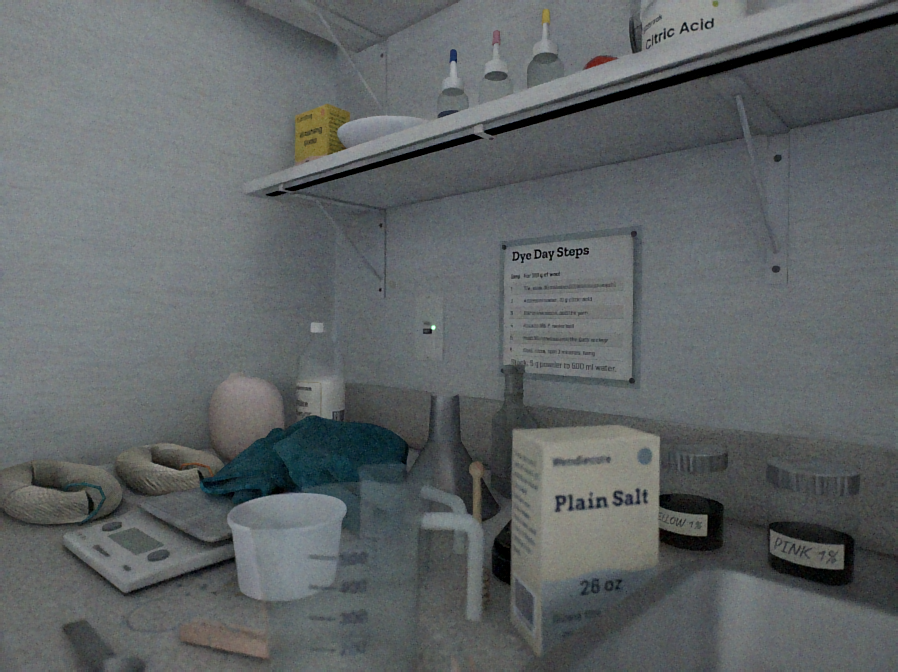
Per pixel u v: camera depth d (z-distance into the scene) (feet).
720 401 2.192
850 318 1.908
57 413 2.718
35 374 2.651
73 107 2.743
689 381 2.272
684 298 2.284
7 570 1.604
